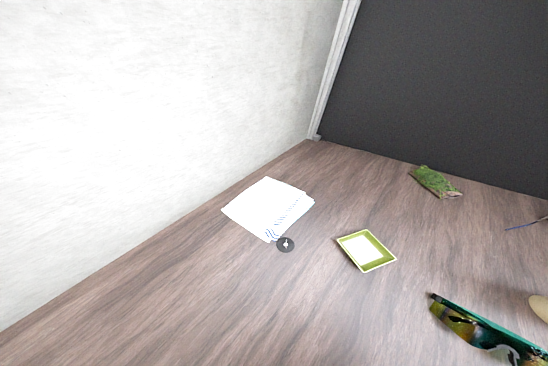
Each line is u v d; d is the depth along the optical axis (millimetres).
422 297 253
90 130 222
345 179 465
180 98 279
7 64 150
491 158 381
